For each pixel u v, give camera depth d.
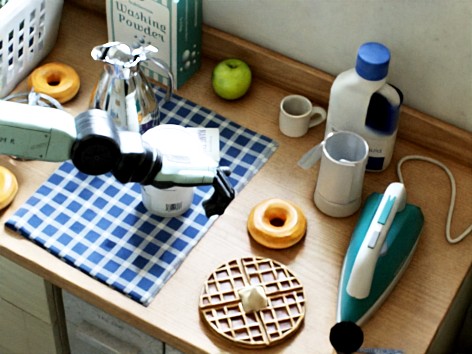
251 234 1.823
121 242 1.819
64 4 2.251
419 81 1.923
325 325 1.721
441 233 1.860
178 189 1.799
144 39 2.039
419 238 1.850
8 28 1.906
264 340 1.677
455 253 1.830
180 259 1.797
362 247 1.661
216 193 1.650
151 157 1.547
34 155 1.490
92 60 2.133
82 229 1.835
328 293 1.764
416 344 1.700
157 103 1.960
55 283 1.793
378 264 1.714
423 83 1.921
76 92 2.047
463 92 1.885
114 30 2.075
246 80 2.029
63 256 1.792
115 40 2.094
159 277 1.770
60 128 1.482
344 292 1.710
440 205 1.904
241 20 2.058
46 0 1.997
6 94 2.045
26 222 1.831
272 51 2.064
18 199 1.878
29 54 2.134
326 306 1.746
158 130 1.819
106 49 1.878
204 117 2.028
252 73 2.110
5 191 1.844
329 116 1.904
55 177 1.914
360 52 1.796
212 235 1.840
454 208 1.900
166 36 1.996
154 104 1.937
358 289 1.669
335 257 1.816
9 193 1.847
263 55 2.061
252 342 1.674
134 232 1.835
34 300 1.923
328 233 1.851
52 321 1.951
